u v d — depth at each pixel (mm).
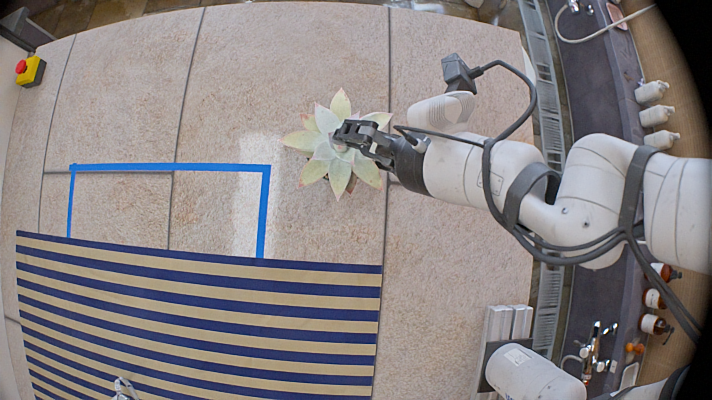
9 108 577
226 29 605
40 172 597
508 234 590
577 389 332
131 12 1494
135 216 592
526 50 1480
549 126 1464
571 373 1292
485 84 600
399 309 586
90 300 585
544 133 1463
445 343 583
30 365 578
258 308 585
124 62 604
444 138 313
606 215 183
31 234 590
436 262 588
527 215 240
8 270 589
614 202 181
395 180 593
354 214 592
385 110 598
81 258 588
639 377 913
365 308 585
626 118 979
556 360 1421
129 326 584
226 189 594
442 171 313
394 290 587
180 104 600
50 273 587
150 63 604
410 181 359
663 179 130
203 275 587
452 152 305
